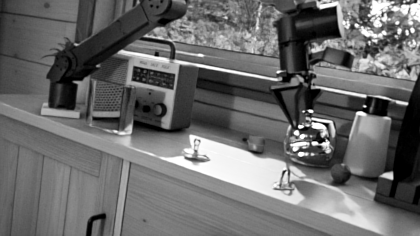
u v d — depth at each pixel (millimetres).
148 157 853
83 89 1281
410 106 684
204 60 1433
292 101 836
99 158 949
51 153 1039
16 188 1133
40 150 1061
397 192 755
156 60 1081
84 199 991
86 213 988
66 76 1052
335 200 742
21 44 1827
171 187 843
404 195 749
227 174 796
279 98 842
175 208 839
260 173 838
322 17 827
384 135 922
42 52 1753
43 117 1031
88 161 969
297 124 834
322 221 665
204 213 802
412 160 806
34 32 1777
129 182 903
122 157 891
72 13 1648
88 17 1574
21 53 1829
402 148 723
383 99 920
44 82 1752
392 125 1024
